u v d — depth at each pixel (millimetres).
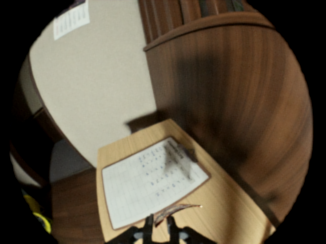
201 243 62
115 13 319
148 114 843
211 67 212
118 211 200
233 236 105
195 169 271
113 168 315
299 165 57
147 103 784
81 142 686
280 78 76
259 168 169
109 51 463
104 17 309
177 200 213
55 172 930
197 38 196
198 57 232
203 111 322
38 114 1049
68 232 346
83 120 614
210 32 153
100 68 497
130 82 637
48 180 804
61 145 1451
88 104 579
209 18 121
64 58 342
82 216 530
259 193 168
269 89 106
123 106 709
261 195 160
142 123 865
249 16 50
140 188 251
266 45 68
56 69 346
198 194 216
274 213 94
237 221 131
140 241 140
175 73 374
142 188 250
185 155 312
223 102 229
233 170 267
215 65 198
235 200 174
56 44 253
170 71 401
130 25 411
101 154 381
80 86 492
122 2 277
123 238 71
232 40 123
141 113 809
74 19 212
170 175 271
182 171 274
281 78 74
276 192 111
